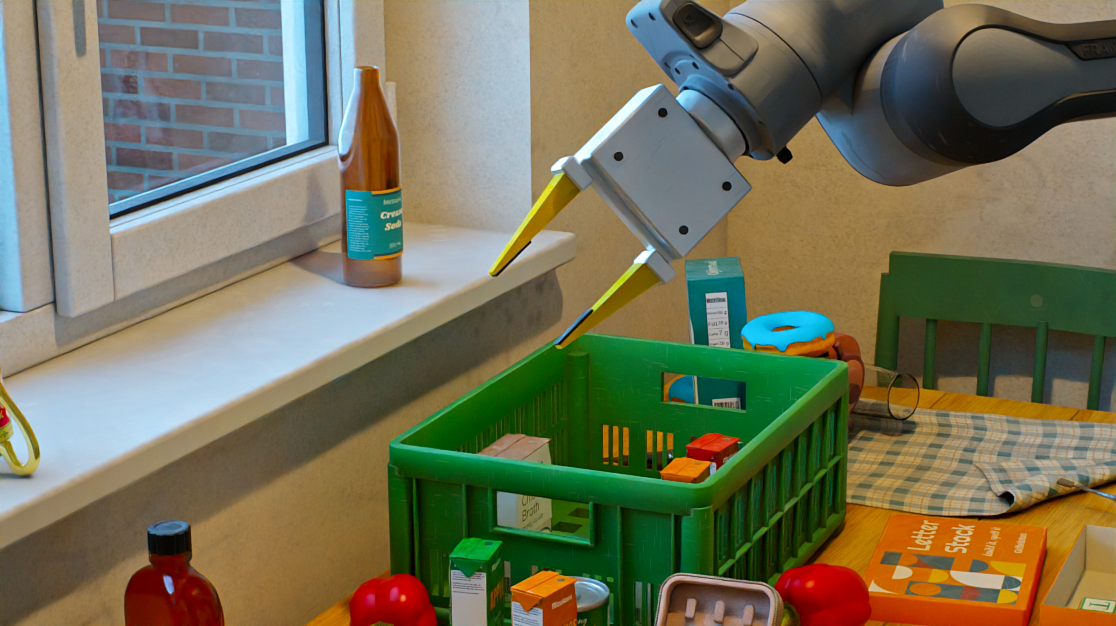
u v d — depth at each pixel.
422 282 2.342
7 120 2.007
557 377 2.395
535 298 2.559
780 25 1.529
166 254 2.192
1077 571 2.204
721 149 1.535
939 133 1.475
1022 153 2.848
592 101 2.634
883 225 2.948
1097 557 2.228
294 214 2.384
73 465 1.818
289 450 2.139
